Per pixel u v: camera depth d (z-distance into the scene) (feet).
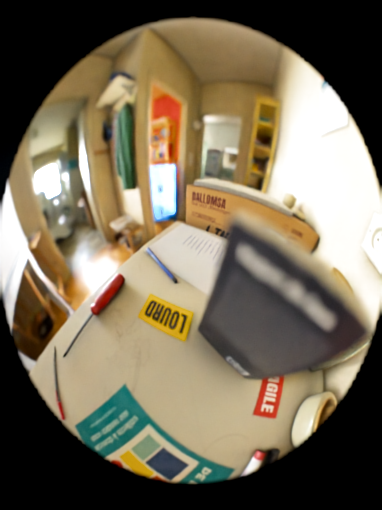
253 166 4.071
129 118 1.812
